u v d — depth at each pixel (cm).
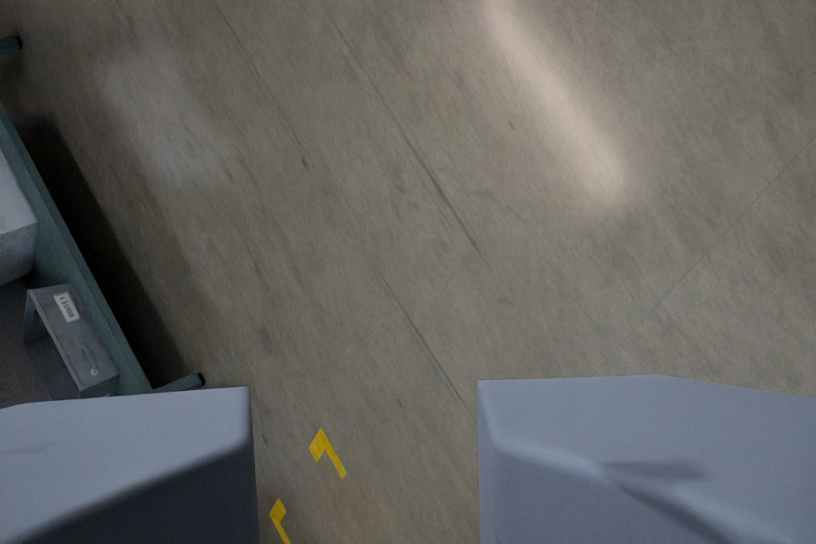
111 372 365.4
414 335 257.5
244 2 270.4
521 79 203.8
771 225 171.0
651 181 187.1
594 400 7.1
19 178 384.8
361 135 249.2
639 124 185.3
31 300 374.6
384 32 231.2
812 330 171.1
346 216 264.4
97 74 352.4
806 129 161.1
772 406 6.7
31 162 377.0
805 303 170.6
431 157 231.9
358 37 238.7
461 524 267.0
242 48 277.9
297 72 261.7
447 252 237.7
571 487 5.4
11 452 6.2
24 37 391.9
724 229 178.3
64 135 391.1
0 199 382.2
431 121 228.1
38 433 6.8
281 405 323.1
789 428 6.0
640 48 180.2
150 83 324.7
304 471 324.8
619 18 181.6
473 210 226.5
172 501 5.4
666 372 198.2
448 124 224.2
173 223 342.5
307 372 304.3
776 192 168.5
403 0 223.1
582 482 5.3
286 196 283.6
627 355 204.6
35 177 375.1
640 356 202.0
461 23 211.8
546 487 5.6
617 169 192.2
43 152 413.1
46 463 5.8
